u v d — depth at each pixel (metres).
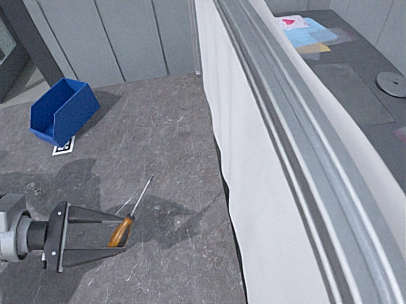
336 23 1.174
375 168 0.083
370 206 0.071
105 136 0.877
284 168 0.101
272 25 0.156
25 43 1.268
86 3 1.166
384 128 0.731
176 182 0.732
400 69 0.912
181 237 0.629
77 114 0.883
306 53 1.015
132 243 0.630
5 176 0.808
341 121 0.099
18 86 2.752
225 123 0.522
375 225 0.067
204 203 0.681
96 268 0.596
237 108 0.340
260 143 0.233
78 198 0.728
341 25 1.159
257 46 0.131
